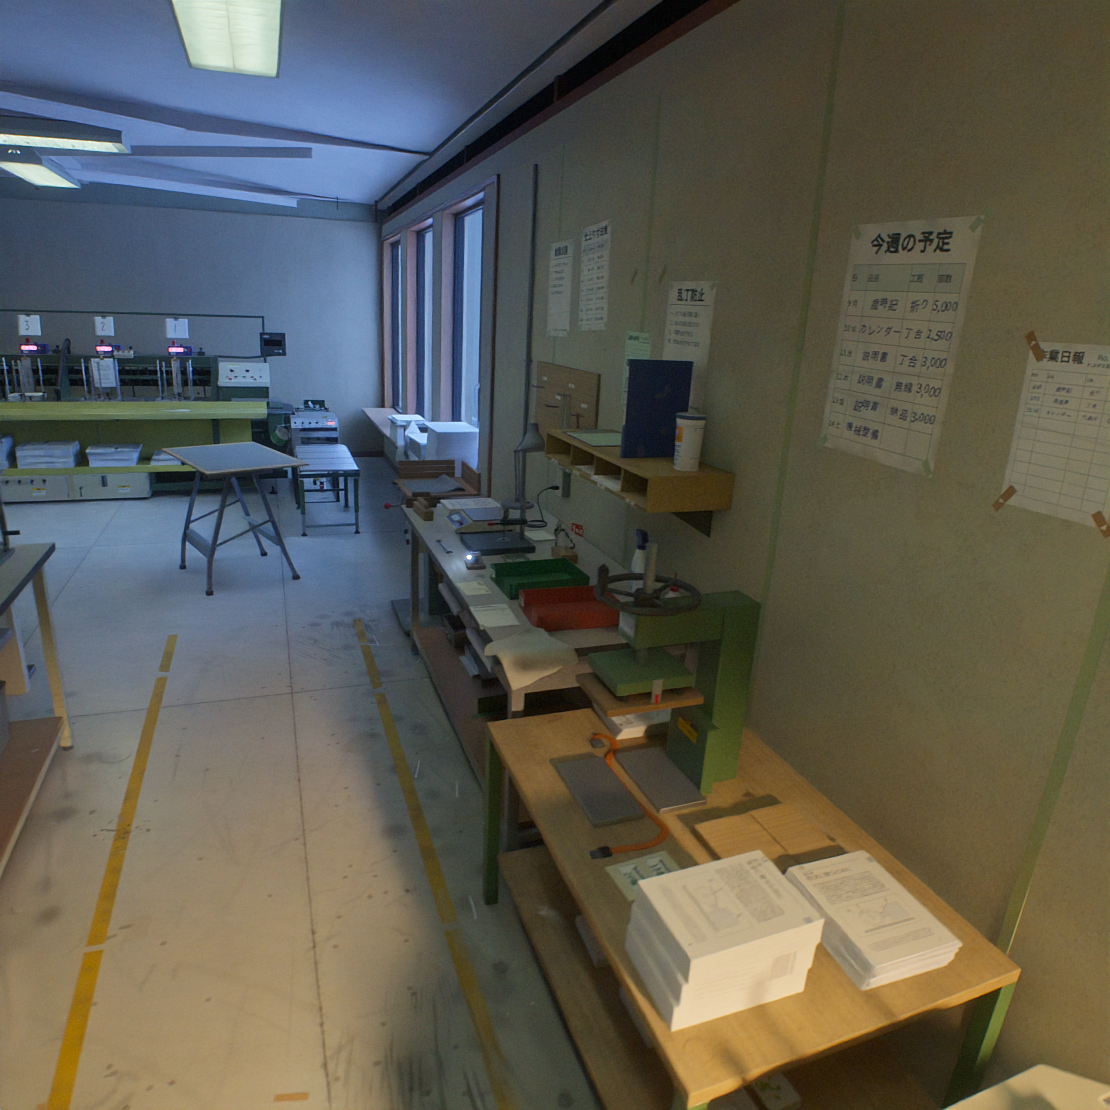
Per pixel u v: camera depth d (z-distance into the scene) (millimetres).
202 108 4742
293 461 4557
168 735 3097
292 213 8058
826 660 1908
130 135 5767
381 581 5001
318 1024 1871
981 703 1478
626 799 1805
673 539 2614
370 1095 1701
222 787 2786
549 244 3555
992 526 1433
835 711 1886
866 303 1699
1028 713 1381
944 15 1441
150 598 4503
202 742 3064
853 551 1795
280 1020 1874
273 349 7412
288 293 8273
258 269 8096
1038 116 1280
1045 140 1272
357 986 1989
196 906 2220
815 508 1914
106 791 2715
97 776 2797
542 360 3740
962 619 1511
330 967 2043
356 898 2297
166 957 2033
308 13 3023
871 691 1764
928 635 1595
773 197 1986
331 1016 1896
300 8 2977
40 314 7502
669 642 1735
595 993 1791
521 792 1858
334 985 1987
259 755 3002
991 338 1407
